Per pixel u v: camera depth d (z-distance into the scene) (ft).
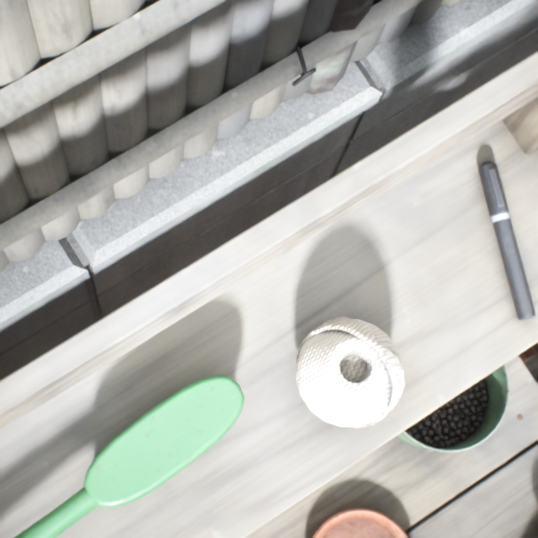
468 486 4.523
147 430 2.780
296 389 2.977
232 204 5.307
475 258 3.084
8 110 3.033
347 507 4.464
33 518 2.863
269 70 4.148
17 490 2.873
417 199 3.103
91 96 3.431
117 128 3.821
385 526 4.430
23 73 3.009
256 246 2.576
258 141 4.723
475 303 3.059
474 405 4.447
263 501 2.915
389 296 3.044
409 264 3.066
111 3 2.948
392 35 4.761
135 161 4.069
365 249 3.064
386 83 4.843
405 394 2.997
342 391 2.770
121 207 4.623
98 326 2.513
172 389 2.951
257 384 2.971
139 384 2.947
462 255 3.082
